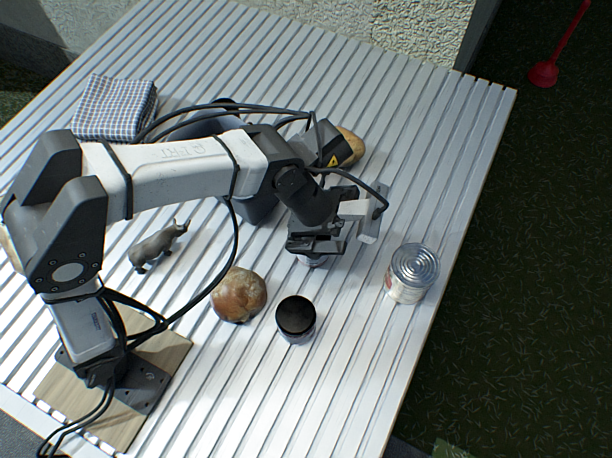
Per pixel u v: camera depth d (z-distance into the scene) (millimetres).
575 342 1572
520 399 1483
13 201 379
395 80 997
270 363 697
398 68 1016
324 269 774
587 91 2168
